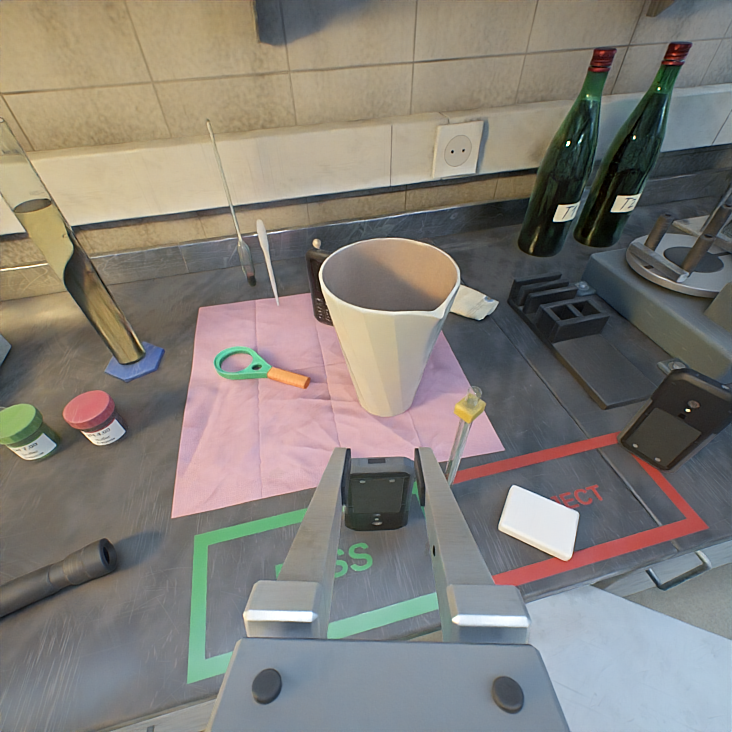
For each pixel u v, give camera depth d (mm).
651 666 415
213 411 509
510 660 83
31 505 424
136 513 414
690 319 526
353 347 388
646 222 846
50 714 301
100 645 332
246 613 98
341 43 576
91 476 447
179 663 322
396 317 332
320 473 439
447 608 102
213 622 341
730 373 491
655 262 570
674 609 1099
